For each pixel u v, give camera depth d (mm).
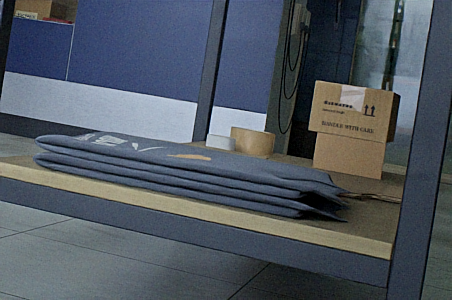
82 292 1249
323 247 917
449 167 6761
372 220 1058
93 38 3473
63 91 3513
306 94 5059
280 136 3583
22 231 1622
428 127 878
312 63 5054
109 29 3449
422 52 9057
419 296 875
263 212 969
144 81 3386
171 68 3348
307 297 1443
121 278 1372
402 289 881
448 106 872
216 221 961
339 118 1781
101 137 1222
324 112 1793
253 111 3225
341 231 921
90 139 1203
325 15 5039
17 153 2931
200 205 969
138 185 1013
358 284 1619
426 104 880
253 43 3235
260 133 1896
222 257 1674
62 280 1300
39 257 1429
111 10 3450
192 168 997
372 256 901
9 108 3600
